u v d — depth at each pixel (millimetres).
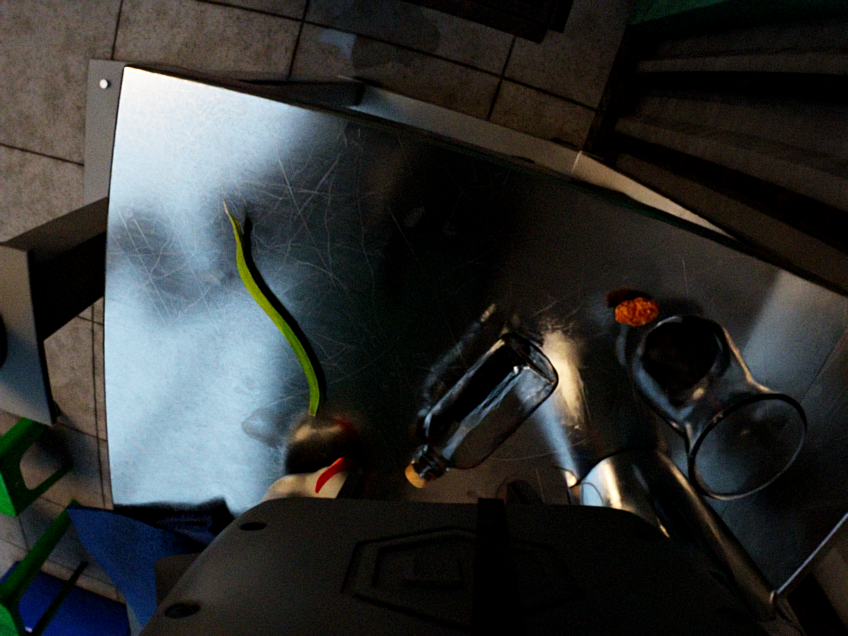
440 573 82
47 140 994
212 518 329
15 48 904
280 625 61
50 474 1414
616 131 945
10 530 1565
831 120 423
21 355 473
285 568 79
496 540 87
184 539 331
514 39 915
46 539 1291
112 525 337
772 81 472
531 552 90
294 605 67
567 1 877
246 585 72
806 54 436
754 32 579
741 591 186
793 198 416
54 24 889
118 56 925
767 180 478
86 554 1577
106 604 1655
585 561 85
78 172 1025
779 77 461
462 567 84
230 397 294
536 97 959
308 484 286
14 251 425
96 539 342
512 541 95
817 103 432
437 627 62
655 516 243
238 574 76
